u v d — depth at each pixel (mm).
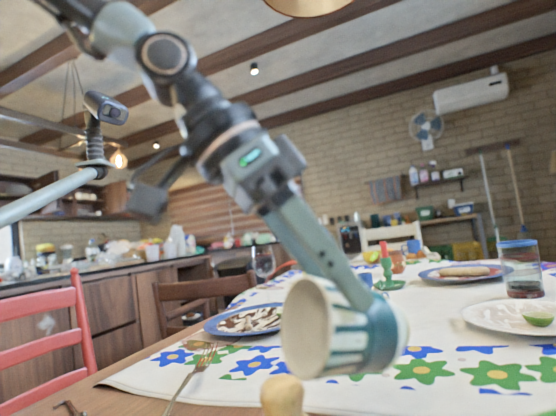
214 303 3079
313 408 354
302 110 4520
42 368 1598
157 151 5600
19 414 435
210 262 3119
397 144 4172
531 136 3580
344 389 387
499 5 2791
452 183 3903
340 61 3378
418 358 444
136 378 498
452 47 3412
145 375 508
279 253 4154
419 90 4072
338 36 2959
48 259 4106
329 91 4136
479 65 3639
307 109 4490
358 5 2398
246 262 2941
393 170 4187
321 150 4591
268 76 3537
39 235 4293
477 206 3787
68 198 4441
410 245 1486
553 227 3484
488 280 863
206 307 1907
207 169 228
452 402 327
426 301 742
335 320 209
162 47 220
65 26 235
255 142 213
